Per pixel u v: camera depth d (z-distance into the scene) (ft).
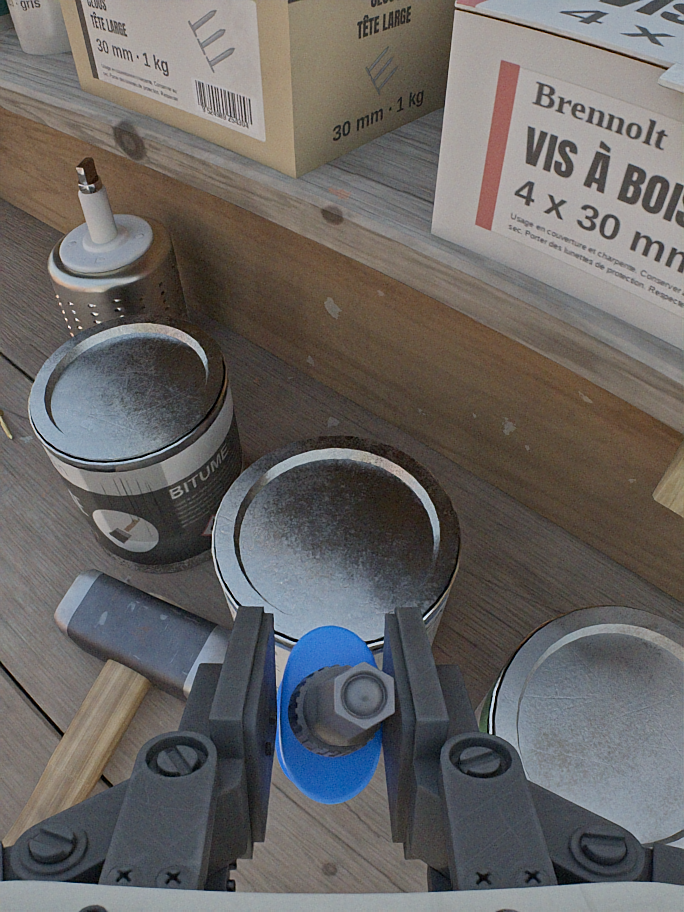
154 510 1.142
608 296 0.558
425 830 0.314
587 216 0.518
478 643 1.239
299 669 0.459
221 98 0.694
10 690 1.169
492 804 0.273
